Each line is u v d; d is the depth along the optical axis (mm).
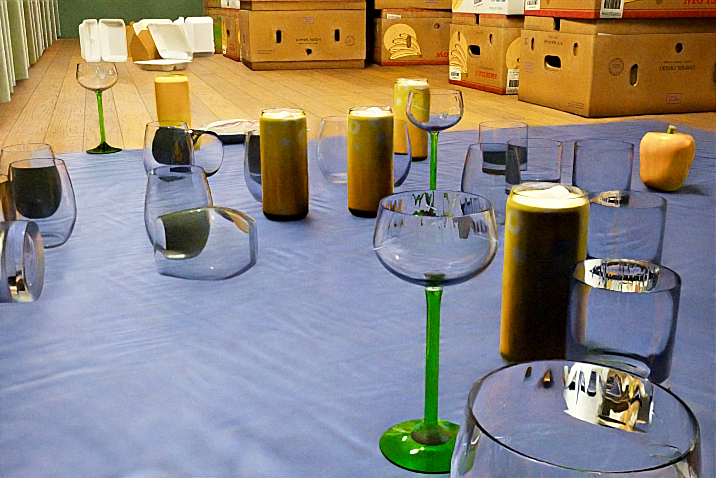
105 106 2359
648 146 1291
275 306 831
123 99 2517
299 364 700
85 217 1169
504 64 2544
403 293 865
